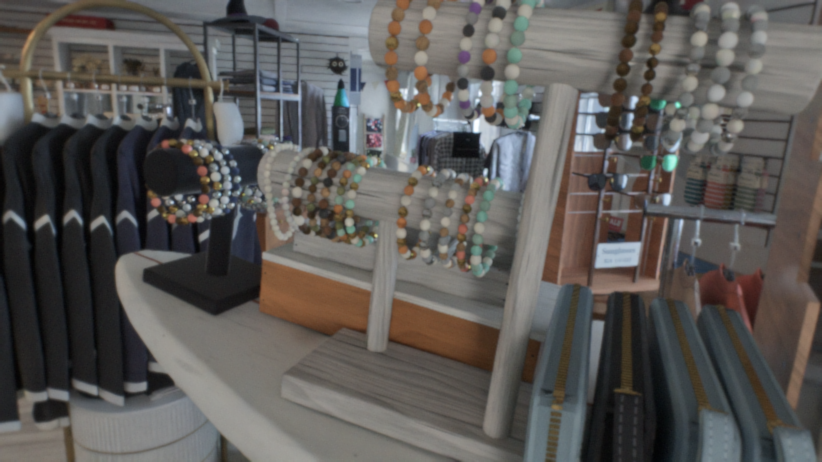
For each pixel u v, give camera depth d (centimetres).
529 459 25.8
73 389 173.3
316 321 49.1
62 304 144.9
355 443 35.6
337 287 47.5
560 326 33.5
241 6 344.9
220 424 39.3
